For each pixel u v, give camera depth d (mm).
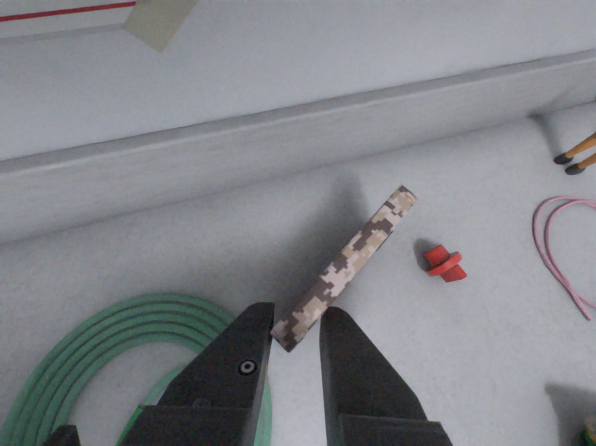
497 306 226
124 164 175
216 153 195
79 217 212
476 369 205
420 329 214
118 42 123
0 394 176
